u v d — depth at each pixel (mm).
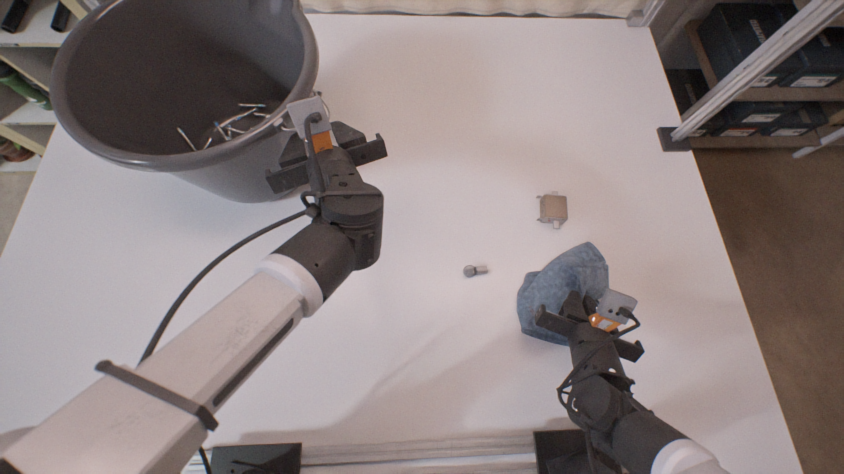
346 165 363
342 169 352
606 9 847
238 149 410
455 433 524
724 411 552
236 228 622
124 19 493
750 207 1725
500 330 580
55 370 530
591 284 547
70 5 861
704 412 550
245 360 200
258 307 221
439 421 529
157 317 563
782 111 1511
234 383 201
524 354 569
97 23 470
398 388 542
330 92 738
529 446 508
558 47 814
